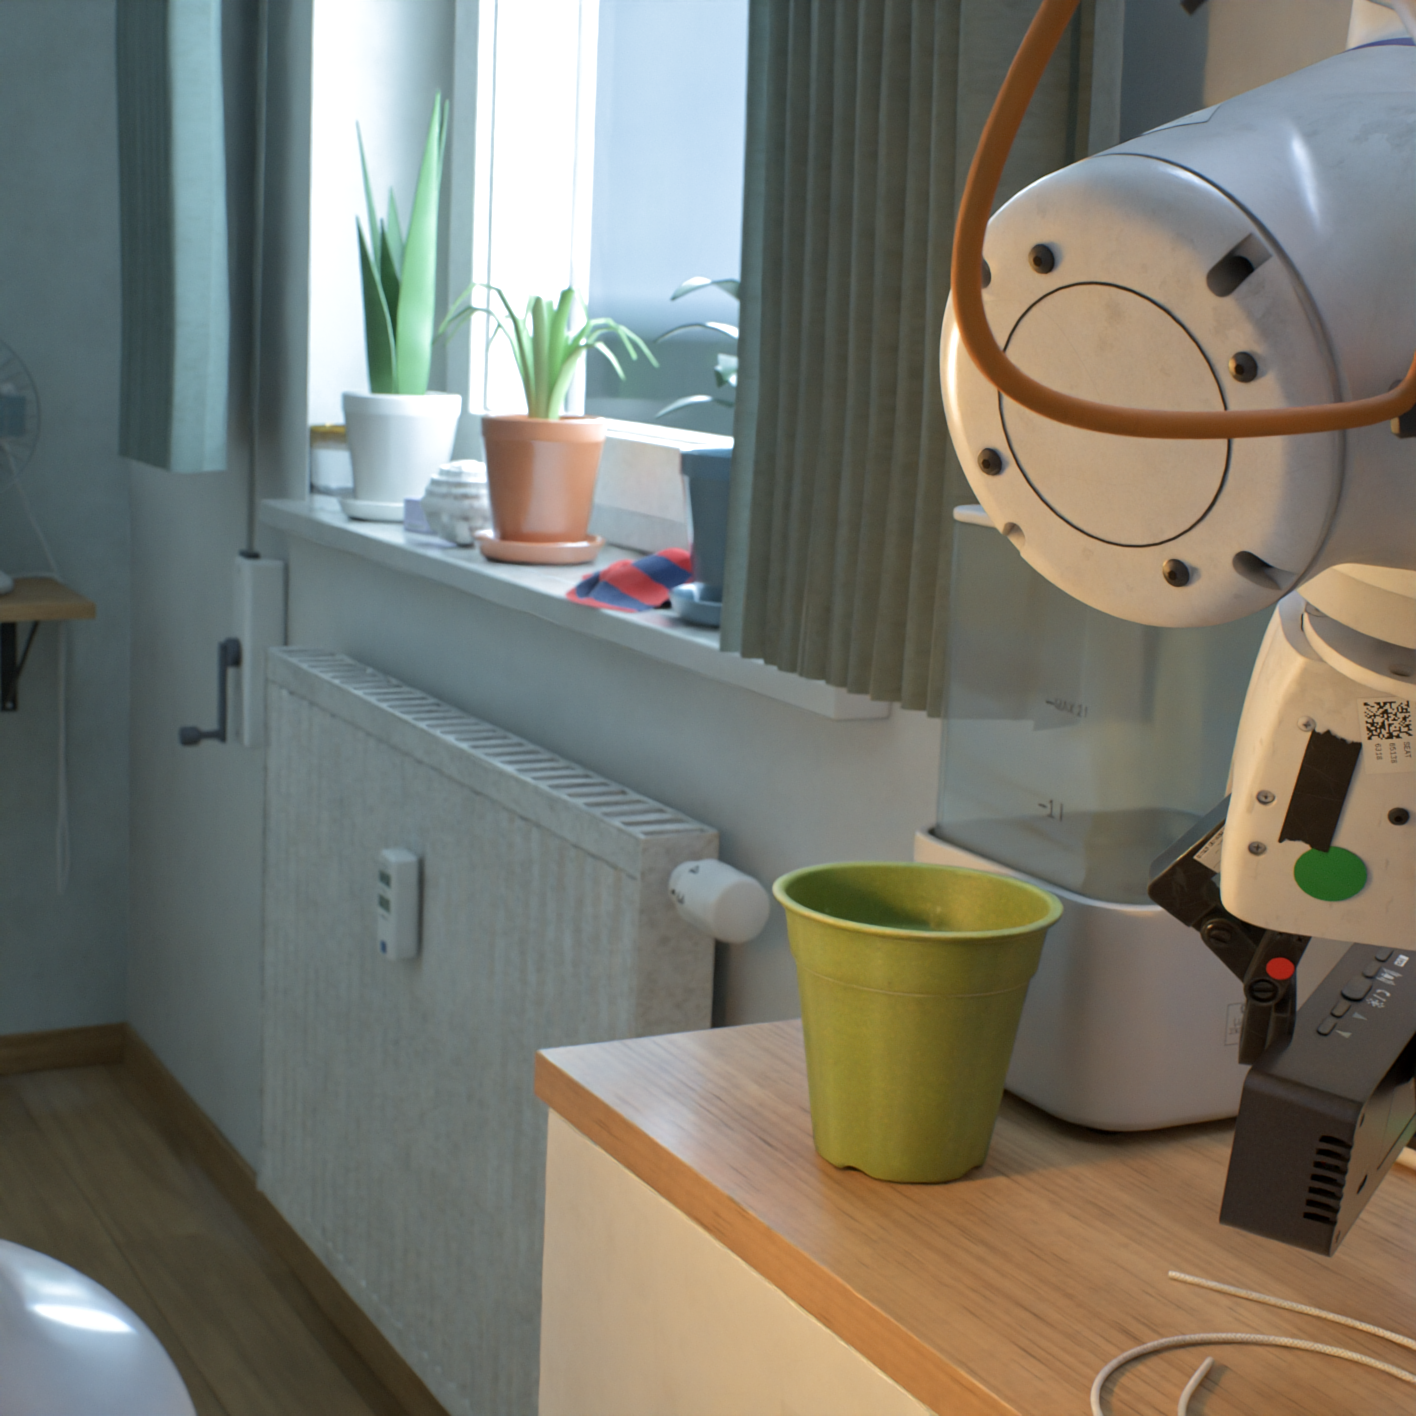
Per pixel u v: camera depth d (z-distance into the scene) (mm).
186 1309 2633
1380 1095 711
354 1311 2546
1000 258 480
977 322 372
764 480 1410
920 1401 808
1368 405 423
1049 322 477
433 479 2223
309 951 2376
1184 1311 832
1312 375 443
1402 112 465
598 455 2125
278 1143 2503
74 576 3311
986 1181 948
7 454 3169
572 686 2000
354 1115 2280
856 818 1594
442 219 2635
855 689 1314
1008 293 482
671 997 1712
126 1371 311
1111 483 482
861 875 1006
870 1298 832
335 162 2568
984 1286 846
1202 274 447
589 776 1891
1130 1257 878
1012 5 1189
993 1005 924
